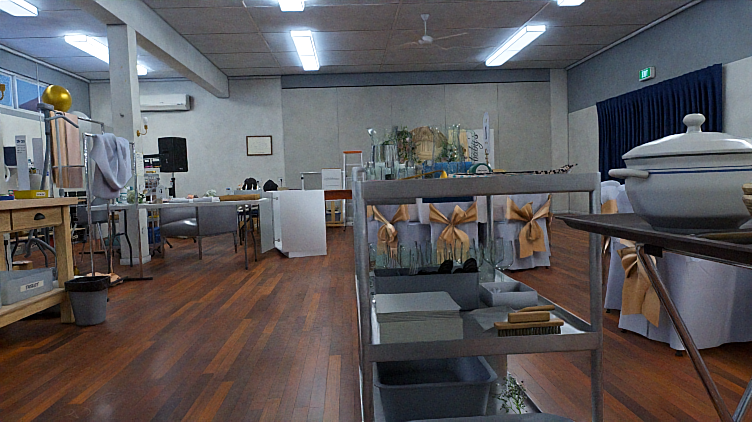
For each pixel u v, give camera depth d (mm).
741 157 774
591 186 1134
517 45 9054
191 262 6171
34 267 6239
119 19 5864
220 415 1999
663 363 2369
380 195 1110
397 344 1129
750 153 774
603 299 3614
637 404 1961
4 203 2800
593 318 1157
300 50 8850
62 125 4246
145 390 2276
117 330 3275
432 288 1444
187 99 11033
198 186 11284
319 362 2551
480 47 9460
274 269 5431
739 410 953
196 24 7553
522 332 1215
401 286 1439
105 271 5720
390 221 5075
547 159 11638
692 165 793
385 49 9366
